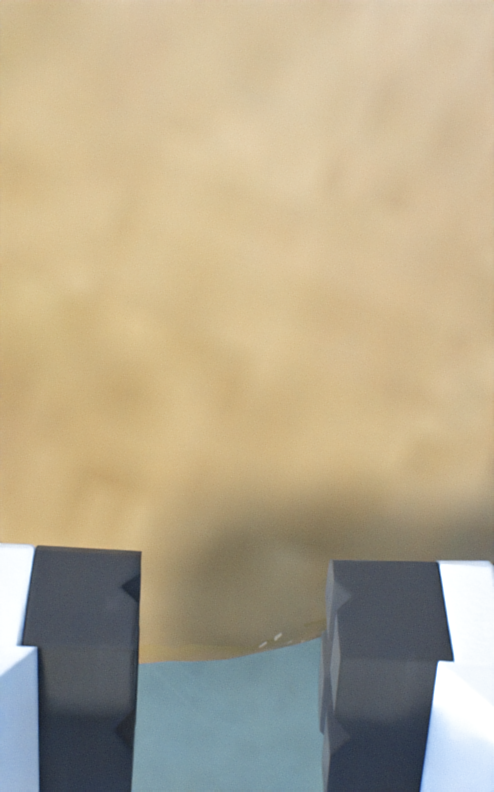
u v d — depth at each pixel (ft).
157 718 1.308
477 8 0.937
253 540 0.998
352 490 0.994
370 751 0.546
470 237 0.964
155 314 0.967
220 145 0.948
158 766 1.314
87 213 0.953
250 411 0.981
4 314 0.964
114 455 0.984
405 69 0.943
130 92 0.940
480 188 0.958
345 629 0.538
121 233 0.956
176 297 0.965
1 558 0.560
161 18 0.932
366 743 0.545
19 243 0.956
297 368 0.977
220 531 0.996
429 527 1.005
